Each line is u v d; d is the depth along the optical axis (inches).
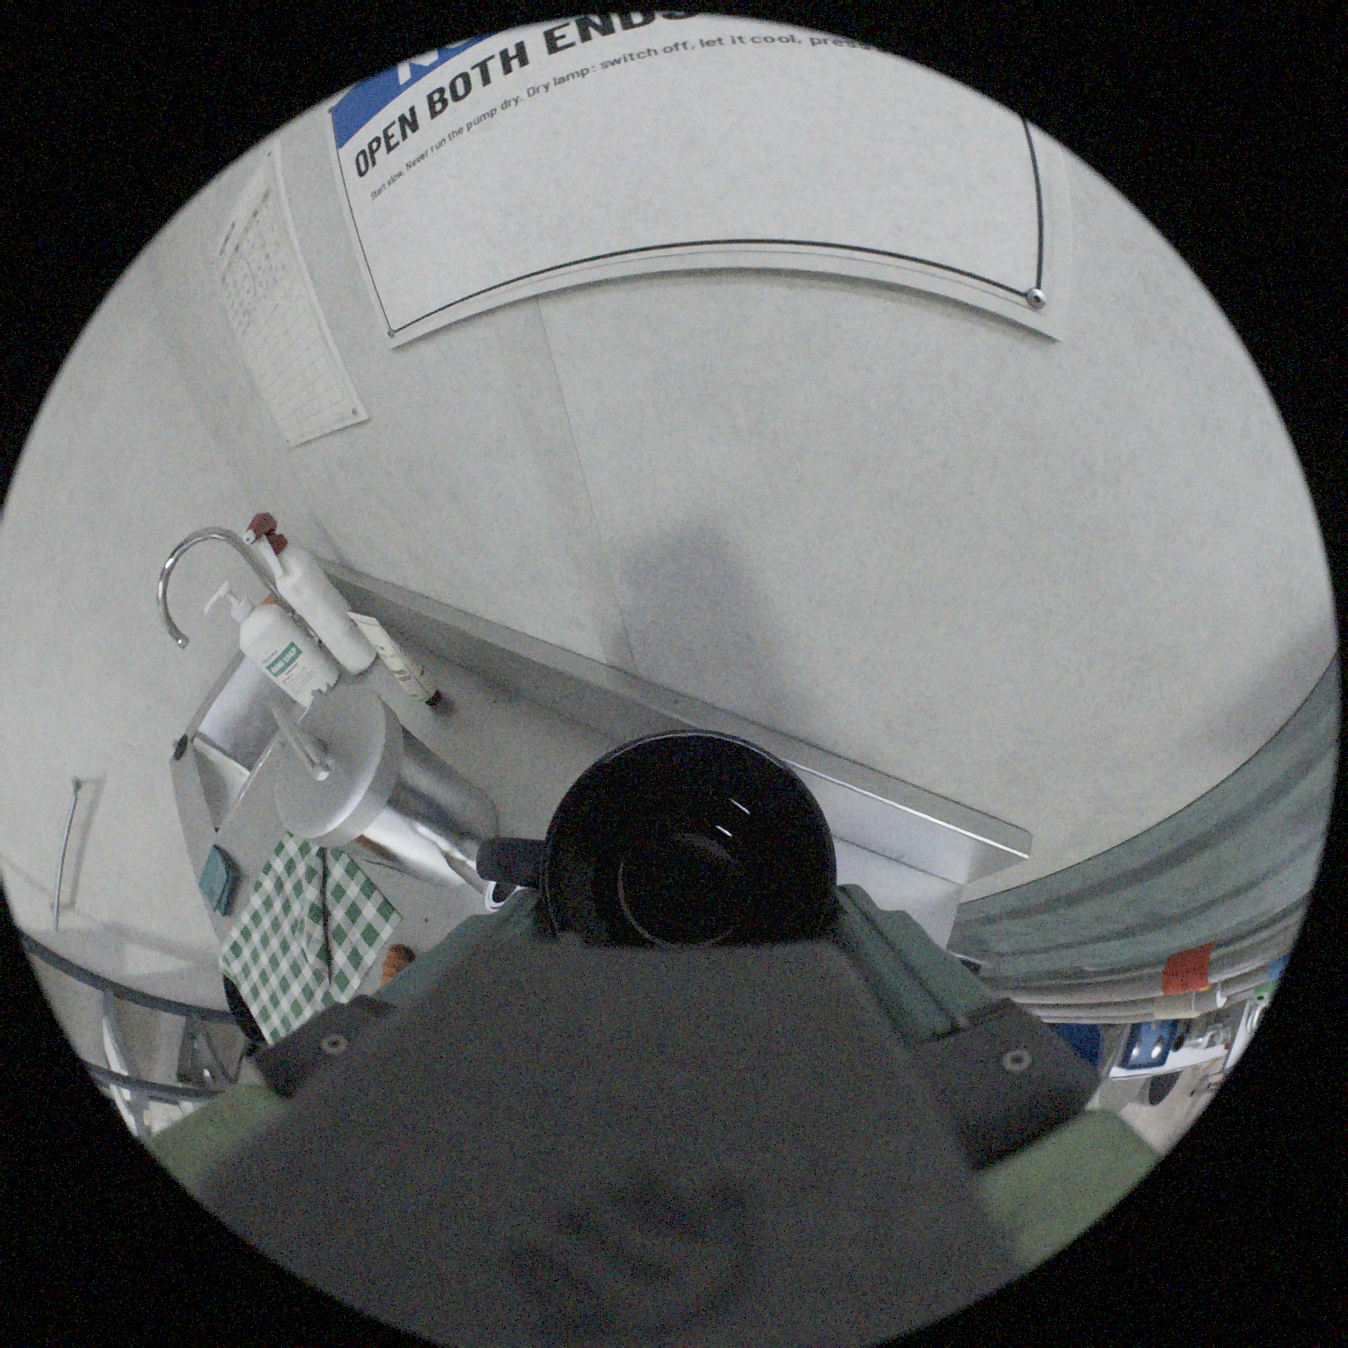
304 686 18.36
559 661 13.28
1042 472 3.14
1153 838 5.11
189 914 21.93
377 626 13.50
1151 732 4.03
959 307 2.30
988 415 3.10
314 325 5.37
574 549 9.18
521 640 14.04
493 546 10.75
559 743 16.20
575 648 13.32
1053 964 15.39
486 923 3.46
